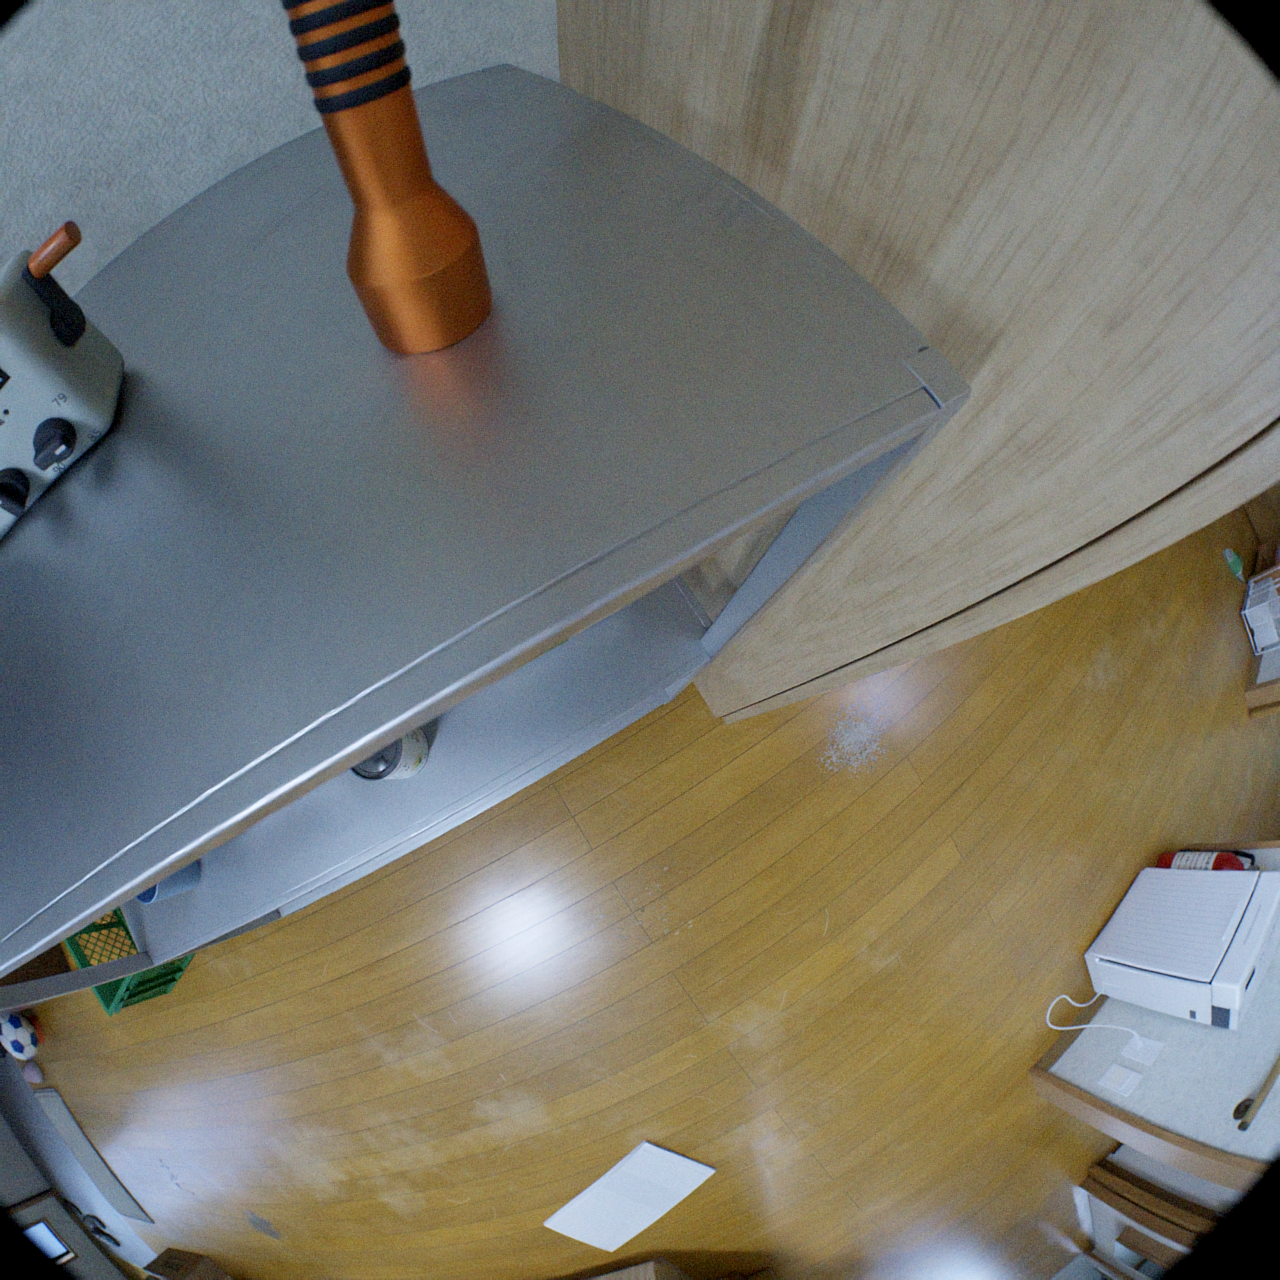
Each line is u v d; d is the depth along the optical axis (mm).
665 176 180
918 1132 708
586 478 133
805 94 154
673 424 138
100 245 176
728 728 1000
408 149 87
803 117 166
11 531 128
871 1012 826
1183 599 1126
